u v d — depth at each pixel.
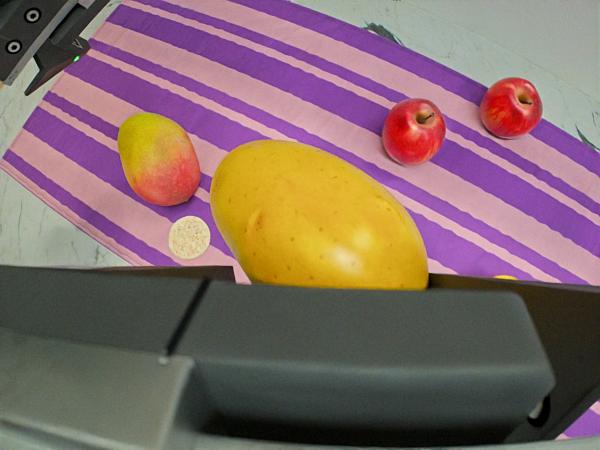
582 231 0.418
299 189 0.105
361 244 0.096
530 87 0.389
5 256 0.445
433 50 0.488
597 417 0.362
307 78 0.483
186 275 0.088
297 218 0.101
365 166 0.449
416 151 0.394
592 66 0.417
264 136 0.465
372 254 0.096
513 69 0.477
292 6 0.516
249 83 0.485
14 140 0.488
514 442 0.052
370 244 0.097
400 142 0.395
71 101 0.496
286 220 0.102
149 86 0.493
